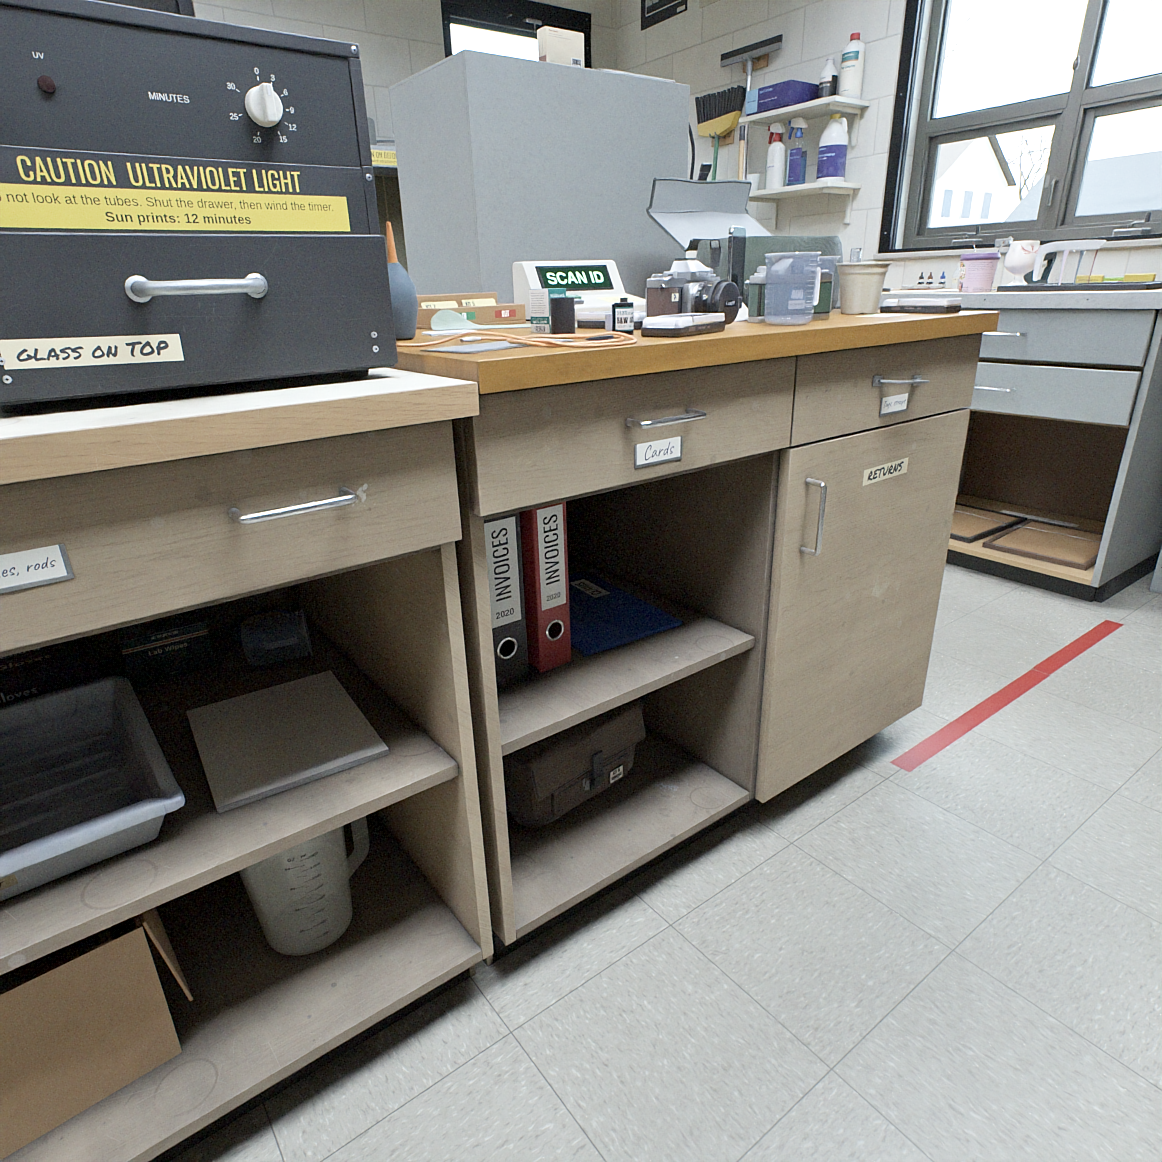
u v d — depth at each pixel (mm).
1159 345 1995
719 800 1320
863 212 3224
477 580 859
